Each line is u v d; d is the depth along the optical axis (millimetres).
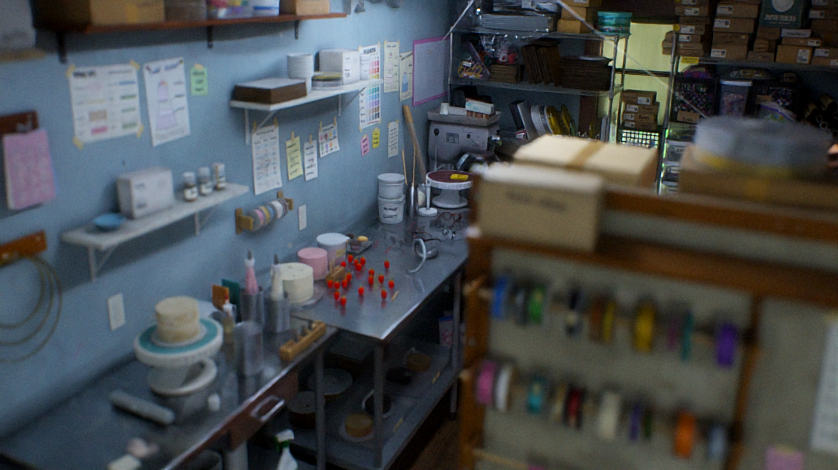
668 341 1522
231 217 3265
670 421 1694
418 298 3397
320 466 3202
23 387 2364
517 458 1905
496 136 5049
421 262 3680
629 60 5405
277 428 3548
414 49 4866
